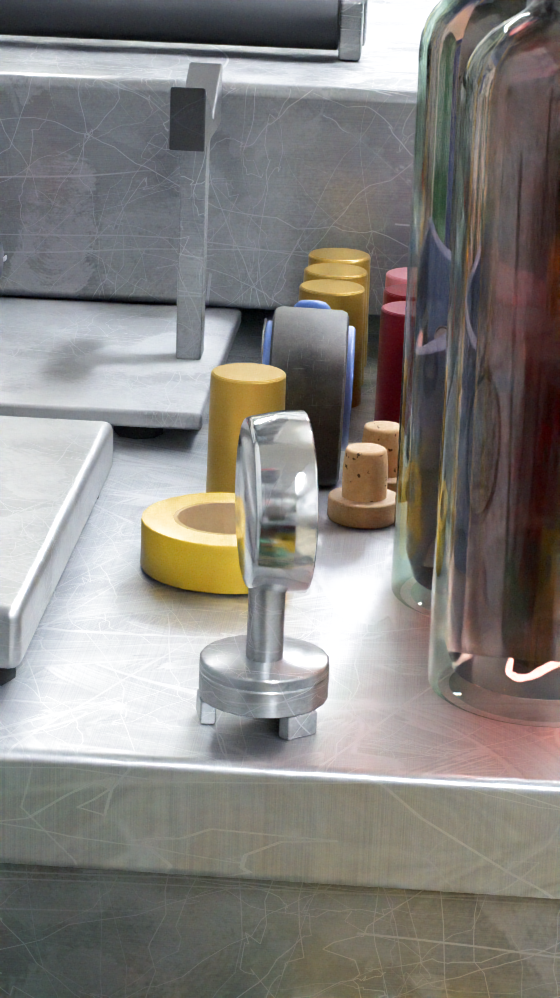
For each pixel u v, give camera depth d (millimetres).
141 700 841
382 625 917
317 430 1061
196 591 942
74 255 1304
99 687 851
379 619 923
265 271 1299
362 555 991
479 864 798
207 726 822
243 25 1356
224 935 823
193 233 1185
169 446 1123
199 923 823
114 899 822
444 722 833
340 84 1282
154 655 881
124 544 993
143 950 827
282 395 1027
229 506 984
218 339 1243
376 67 1344
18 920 827
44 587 882
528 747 816
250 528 796
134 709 834
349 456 1021
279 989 828
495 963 819
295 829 799
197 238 1186
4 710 829
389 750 809
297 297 1302
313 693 815
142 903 822
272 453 786
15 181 1294
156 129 1281
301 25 1354
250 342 1306
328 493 1065
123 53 1360
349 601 940
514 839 795
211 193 1289
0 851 809
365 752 807
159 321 1274
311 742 813
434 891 813
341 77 1305
